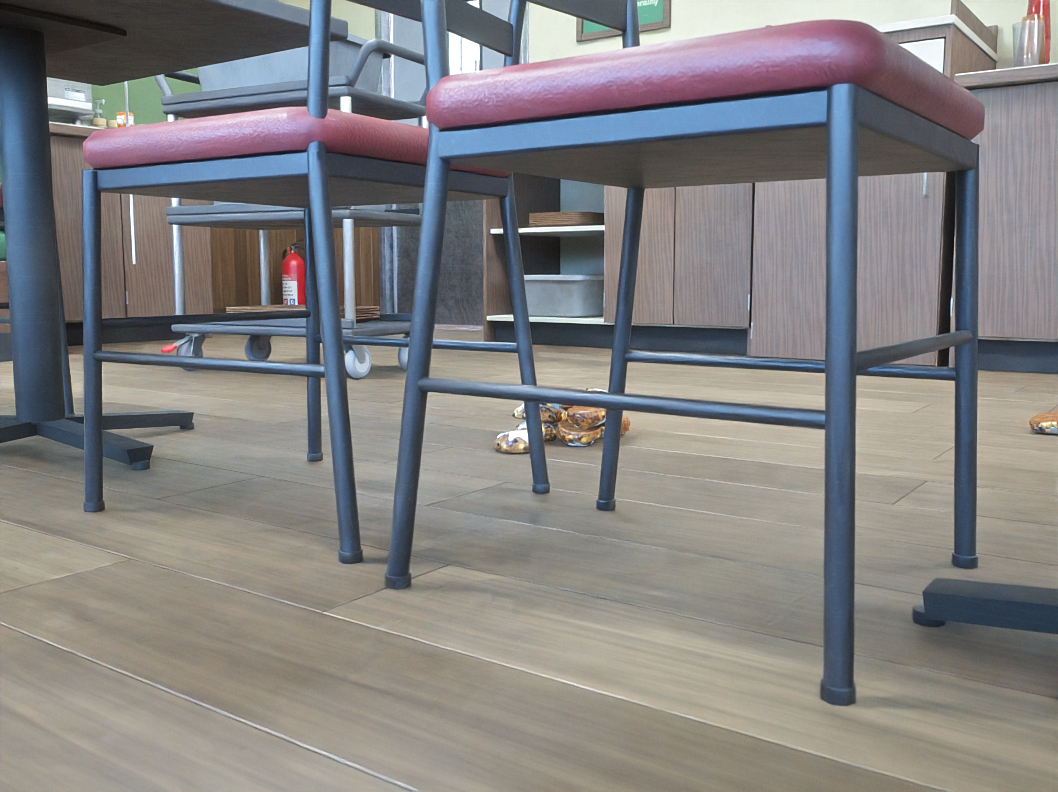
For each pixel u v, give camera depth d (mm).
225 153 1075
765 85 692
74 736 648
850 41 662
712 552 1074
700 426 1956
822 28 667
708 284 3630
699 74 711
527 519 1218
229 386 2649
